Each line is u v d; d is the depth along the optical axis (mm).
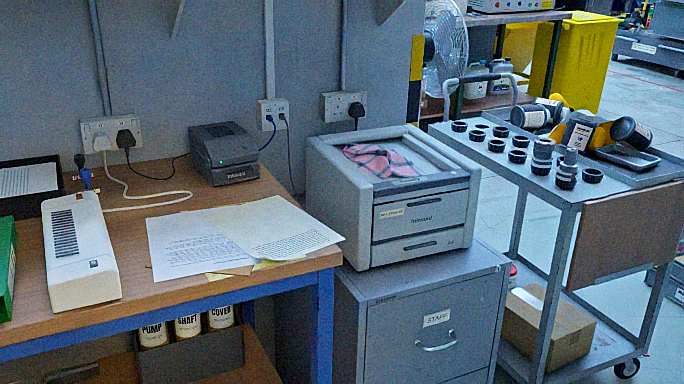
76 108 1603
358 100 1918
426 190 1550
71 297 1078
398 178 1605
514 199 3644
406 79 2020
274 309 2140
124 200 1499
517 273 2646
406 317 1550
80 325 1101
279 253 1285
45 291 1146
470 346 1711
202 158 1602
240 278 1213
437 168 1674
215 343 1778
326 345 1416
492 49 5199
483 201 3609
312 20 1794
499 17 4209
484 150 2040
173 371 1752
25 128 1569
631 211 1792
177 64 1672
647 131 2001
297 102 1877
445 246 1648
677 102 5599
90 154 1665
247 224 1389
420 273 1578
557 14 4385
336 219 1638
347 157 1722
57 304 1071
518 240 2712
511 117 2248
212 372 1815
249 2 1692
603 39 4745
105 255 1127
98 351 1913
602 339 2254
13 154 1581
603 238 1784
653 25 6483
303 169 1981
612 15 9568
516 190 3763
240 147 1584
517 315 2146
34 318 1072
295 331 1958
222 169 1564
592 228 1743
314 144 1720
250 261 1248
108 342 1916
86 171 1493
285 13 1750
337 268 1590
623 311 2648
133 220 1406
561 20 4489
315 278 1330
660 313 2643
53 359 1857
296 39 1795
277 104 1796
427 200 1549
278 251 1291
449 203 1592
